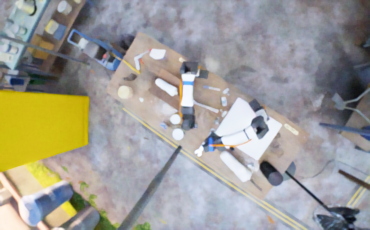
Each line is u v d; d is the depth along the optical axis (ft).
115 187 7.325
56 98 5.903
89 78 7.769
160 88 4.141
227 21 6.419
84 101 7.403
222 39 6.449
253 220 5.986
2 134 4.082
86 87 7.794
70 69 8.061
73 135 6.762
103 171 7.483
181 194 6.645
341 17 5.460
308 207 5.558
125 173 7.223
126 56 4.435
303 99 5.738
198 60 6.638
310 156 5.621
